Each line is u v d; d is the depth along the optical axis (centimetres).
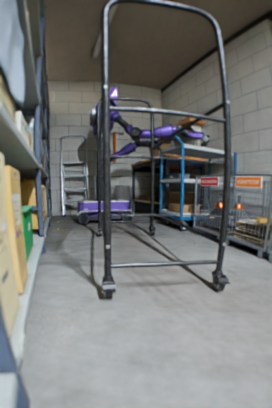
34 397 41.3
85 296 88.6
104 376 48.3
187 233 213.1
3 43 30.4
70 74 286.7
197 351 55.1
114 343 60.4
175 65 252.8
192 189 311.8
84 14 147.1
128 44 207.3
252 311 71.9
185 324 68.0
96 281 103.1
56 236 204.5
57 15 144.4
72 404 40.2
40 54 104.8
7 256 48.1
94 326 68.6
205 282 99.2
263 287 90.5
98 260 133.3
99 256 141.1
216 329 63.9
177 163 261.8
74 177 365.7
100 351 57.1
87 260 133.5
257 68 147.3
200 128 263.0
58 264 127.0
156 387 44.5
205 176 181.8
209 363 50.2
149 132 203.3
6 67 35.0
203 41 182.3
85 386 45.2
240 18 124.5
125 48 217.0
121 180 386.0
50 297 87.5
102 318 73.0
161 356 54.4
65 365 51.6
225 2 107.8
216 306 77.6
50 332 65.0
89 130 346.0
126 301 84.2
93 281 103.1
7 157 81.2
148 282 101.1
